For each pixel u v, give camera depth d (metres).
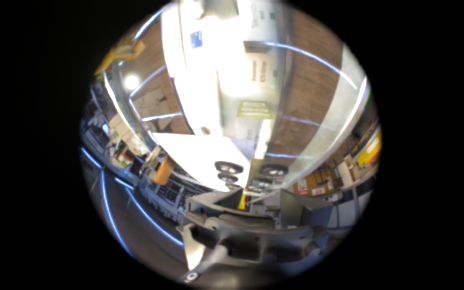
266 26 0.052
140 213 0.962
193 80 0.286
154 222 1.065
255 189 0.217
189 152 0.150
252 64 0.155
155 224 0.958
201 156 0.149
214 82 0.286
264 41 0.084
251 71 0.170
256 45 0.112
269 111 0.260
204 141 0.113
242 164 0.139
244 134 0.290
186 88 0.317
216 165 0.140
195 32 0.131
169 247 0.494
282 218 0.055
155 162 1.772
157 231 0.782
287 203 0.057
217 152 0.127
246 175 0.172
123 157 0.486
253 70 0.167
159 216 1.596
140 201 1.598
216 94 0.326
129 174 2.171
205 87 0.307
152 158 0.150
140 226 0.522
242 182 0.217
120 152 0.480
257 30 0.066
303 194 1.246
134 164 2.781
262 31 0.065
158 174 0.180
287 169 0.113
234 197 0.078
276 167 0.114
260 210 2.308
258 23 0.050
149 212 1.389
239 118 0.248
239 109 0.287
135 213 0.780
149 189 2.421
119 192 0.843
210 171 0.200
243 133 0.288
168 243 0.599
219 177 0.187
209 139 0.108
